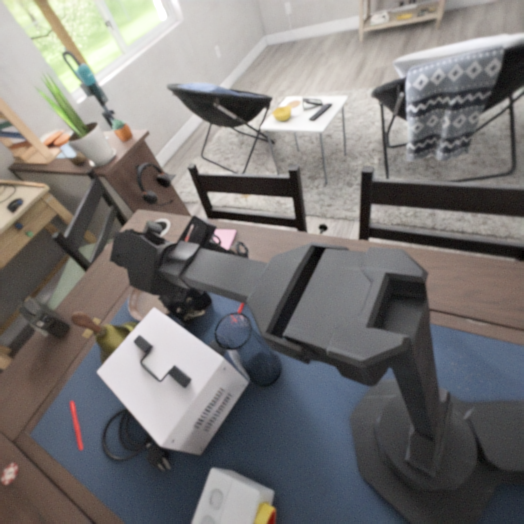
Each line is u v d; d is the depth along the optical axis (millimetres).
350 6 3453
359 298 211
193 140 3081
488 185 660
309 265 267
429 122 1390
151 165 1612
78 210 1159
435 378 289
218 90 1998
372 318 194
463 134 1361
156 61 2671
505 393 495
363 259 232
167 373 529
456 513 423
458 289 619
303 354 218
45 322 817
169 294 368
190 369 527
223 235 921
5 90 1793
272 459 537
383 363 213
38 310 808
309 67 3308
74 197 1774
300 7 3663
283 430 560
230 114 2068
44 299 2196
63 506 595
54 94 1195
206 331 742
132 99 2534
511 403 477
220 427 596
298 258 263
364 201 818
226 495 441
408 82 1307
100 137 1361
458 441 414
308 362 226
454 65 1185
